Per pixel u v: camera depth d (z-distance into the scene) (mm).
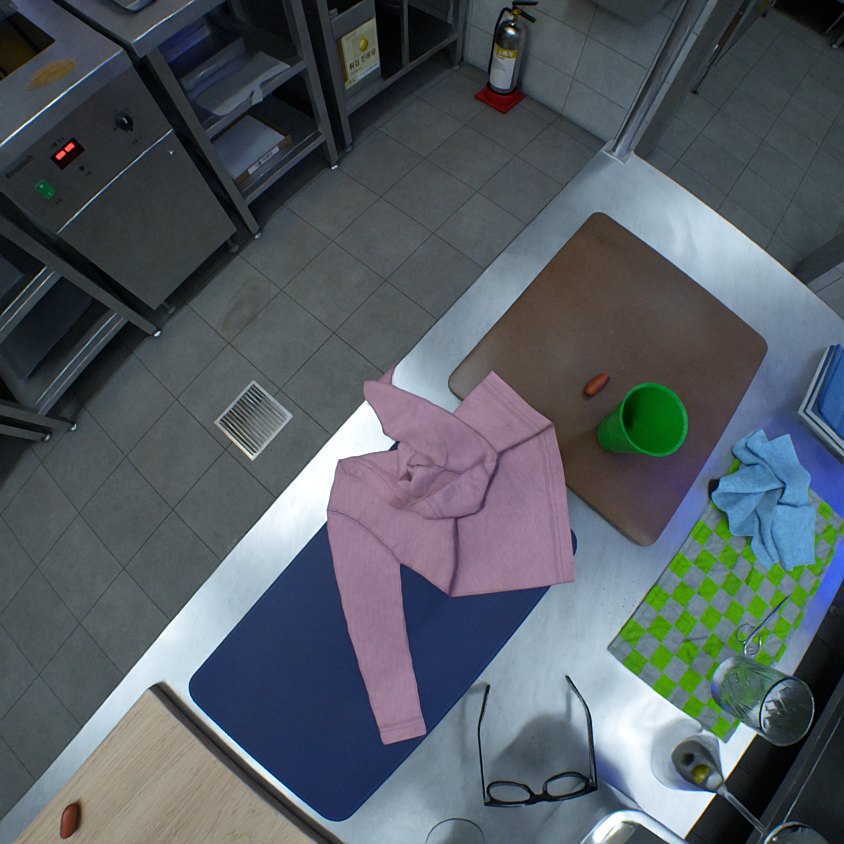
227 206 1632
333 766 438
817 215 1687
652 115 1478
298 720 450
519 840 422
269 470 1394
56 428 1329
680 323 559
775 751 1179
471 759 447
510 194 1653
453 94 1785
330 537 498
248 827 406
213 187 1420
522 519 505
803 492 513
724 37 1670
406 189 1651
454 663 469
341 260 1573
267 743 443
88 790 408
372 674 463
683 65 1239
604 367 542
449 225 1613
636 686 466
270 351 1488
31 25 786
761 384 555
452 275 1563
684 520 512
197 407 1440
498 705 462
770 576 494
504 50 1503
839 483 523
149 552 1324
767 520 479
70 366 1262
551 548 497
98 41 747
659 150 1735
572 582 495
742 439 534
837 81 1929
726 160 1739
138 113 880
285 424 1430
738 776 1162
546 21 1428
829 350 560
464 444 502
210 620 479
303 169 1674
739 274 596
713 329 558
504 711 460
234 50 1140
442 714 455
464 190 1654
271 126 1465
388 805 432
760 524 500
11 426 1221
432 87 1795
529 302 562
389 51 1594
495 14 1533
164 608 1284
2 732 1160
